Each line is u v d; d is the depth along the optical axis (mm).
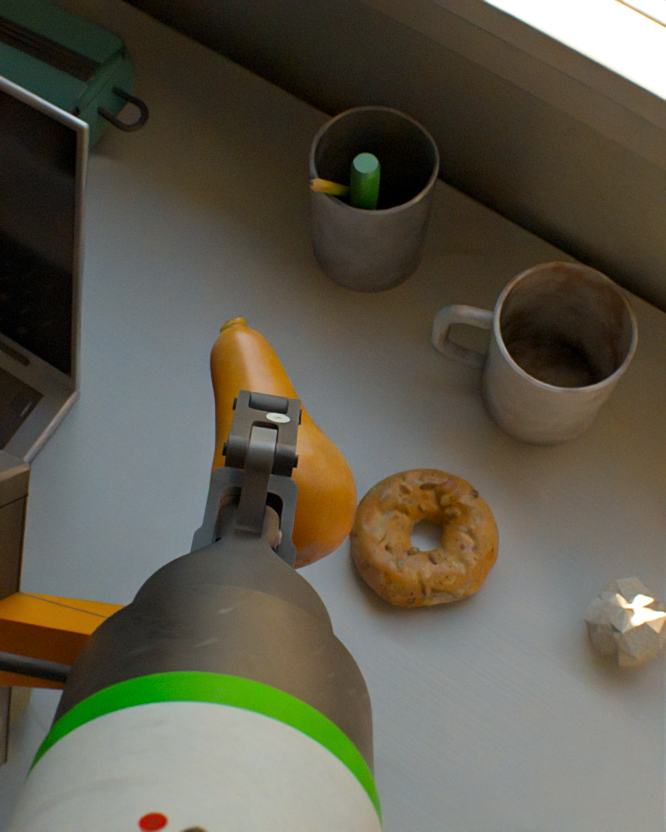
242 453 431
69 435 777
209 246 831
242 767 292
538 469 772
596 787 696
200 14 903
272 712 318
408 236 758
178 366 796
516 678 721
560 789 696
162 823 268
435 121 834
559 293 748
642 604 695
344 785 312
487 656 726
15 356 781
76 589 739
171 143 863
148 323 808
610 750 705
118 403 786
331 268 802
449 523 738
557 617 735
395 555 723
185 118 871
